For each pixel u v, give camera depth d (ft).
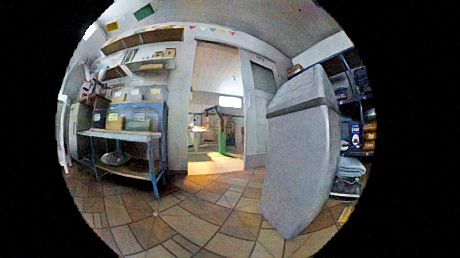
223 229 1.065
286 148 1.114
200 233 0.950
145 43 3.218
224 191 2.480
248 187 2.615
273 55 5.849
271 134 1.472
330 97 0.597
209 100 15.407
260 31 4.746
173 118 3.648
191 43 4.026
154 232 0.710
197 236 0.872
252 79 4.641
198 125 14.662
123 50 2.650
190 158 6.420
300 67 4.478
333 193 0.610
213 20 4.228
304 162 0.775
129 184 1.893
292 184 0.875
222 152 7.794
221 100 16.269
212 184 2.932
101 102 1.705
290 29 3.356
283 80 5.737
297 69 4.724
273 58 5.770
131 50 2.972
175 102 3.702
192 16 3.686
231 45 4.660
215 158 6.679
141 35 2.517
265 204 1.298
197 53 6.855
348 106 1.796
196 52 6.717
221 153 7.795
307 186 0.635
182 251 0.494
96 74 1.627
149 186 2.202
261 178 3.144
